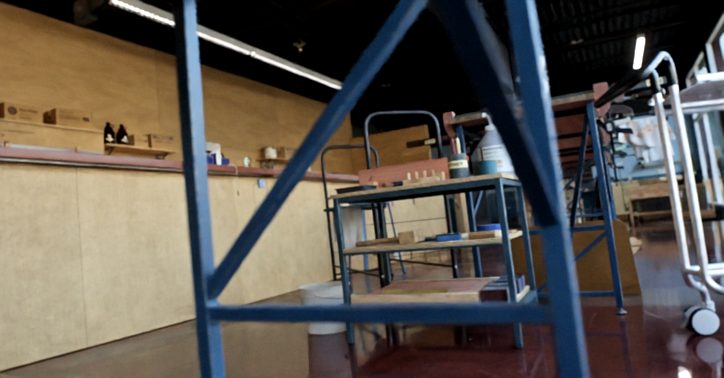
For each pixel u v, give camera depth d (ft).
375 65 2.237
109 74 17.881
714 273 4.969
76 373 6.565
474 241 6.159
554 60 38.033
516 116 1.299
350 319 2.227
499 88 1.212
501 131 1.365
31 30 15.482
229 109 23.480
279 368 6.020
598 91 7.305
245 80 24.846
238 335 8.239
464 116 8.348
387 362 5.850
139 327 9.152
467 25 1.051
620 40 34.861
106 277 8.713
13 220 7.457
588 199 41.825
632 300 7.868
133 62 18.907
